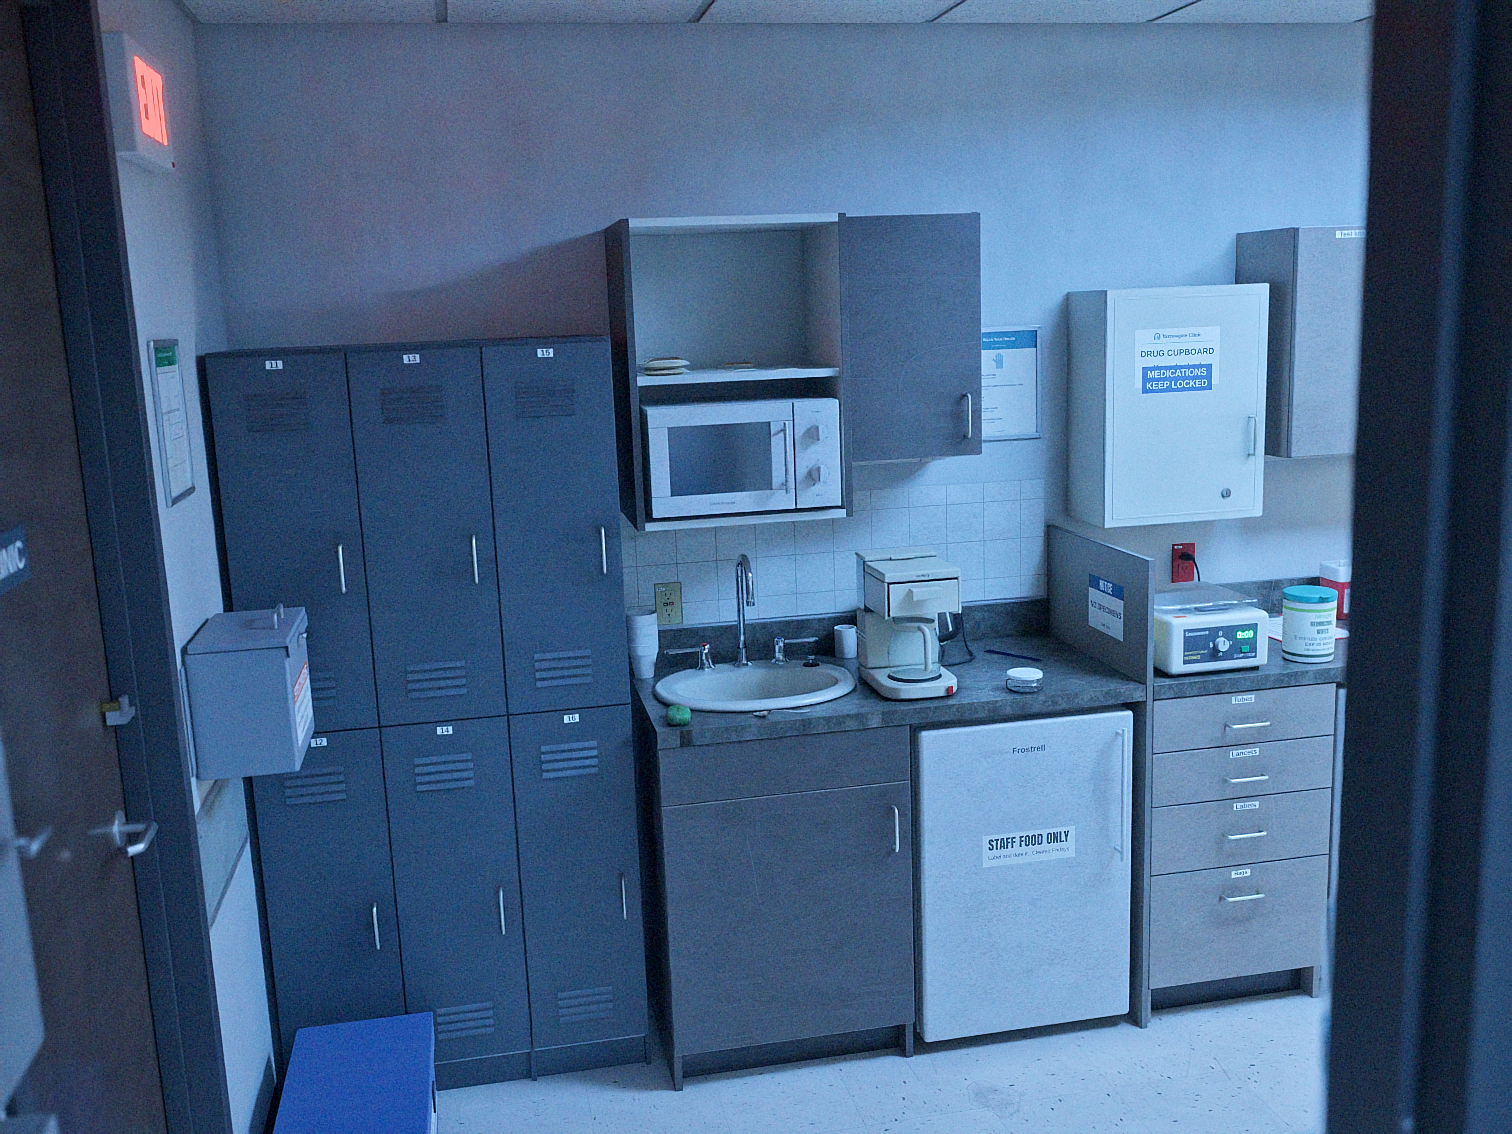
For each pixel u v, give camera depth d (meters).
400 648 3.161
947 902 3.394
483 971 3.337
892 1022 3.417
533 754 3.267
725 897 3.270
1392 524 0.882
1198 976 3.569
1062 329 3.815
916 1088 3.330
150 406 2.526
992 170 3.697
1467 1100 0.873
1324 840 3.572
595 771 3.301
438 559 3.143
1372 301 0.905
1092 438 3.713
